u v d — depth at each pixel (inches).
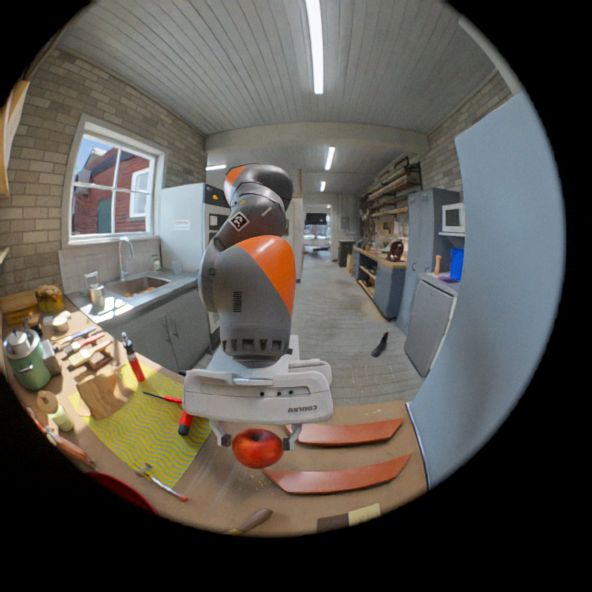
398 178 104.63
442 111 42.56
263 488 3.81
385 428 7.46
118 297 33.95
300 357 65.84
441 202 53.03
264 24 25.12
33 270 17.20
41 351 5.78
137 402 10.12
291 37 30.18
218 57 37.73
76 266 31.88
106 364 13.58
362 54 31.71
